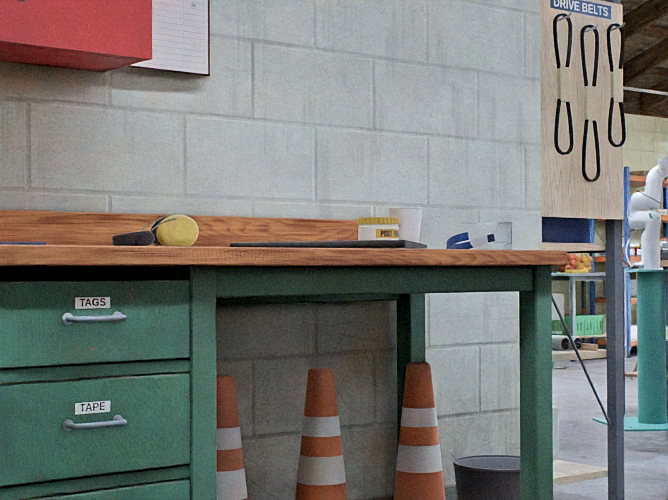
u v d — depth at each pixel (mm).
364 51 3363
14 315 2142
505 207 3700
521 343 3009
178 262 2316
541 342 2982
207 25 3008
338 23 3308
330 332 3275
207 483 2382
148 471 2308
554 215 3873
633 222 6572
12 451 2136
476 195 3624
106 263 2222
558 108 3834
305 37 3238
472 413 3600
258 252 2430
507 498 3262
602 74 4029
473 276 2855
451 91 3567
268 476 3142
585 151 3908
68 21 2565
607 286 4102
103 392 2246
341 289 2610
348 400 3310
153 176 2946
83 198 2830
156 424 2314
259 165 3139
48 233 2753
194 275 2371
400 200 3437
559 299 10296
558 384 8848
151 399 2308
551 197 3866
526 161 3760
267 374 3145
